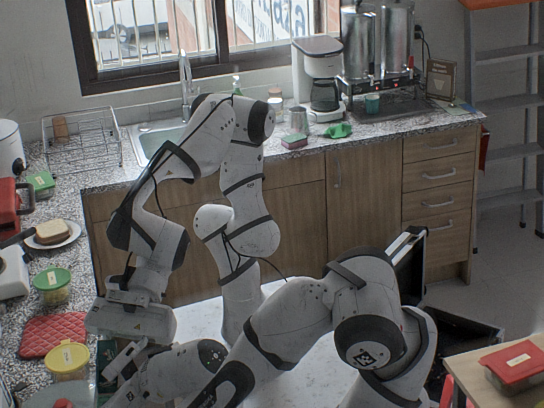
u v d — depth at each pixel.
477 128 3.510
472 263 4.068
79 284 2.486
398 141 3.422
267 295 2.279
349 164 3.401
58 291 2.401
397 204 3.566
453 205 3.660
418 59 3.882
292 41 3.499
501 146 4.256
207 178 3.236
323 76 3.388
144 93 3.559
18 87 3.387
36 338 2.241
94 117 3.423
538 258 4.075
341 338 1.215
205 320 2.359
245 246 2.081
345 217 3.516
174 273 3.389
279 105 3.472
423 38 3.690
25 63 3.352
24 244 2.717
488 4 3.693
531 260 4.063
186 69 3.276
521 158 4.330
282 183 3.348
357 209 3.515
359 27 3.424
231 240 2.099
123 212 1.730
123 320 1.729
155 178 1.795
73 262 2.600
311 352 2.206
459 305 3.767
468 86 3.850
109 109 3.543
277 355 1.302
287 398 2.052
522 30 3.979
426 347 1.290
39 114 3.464
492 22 3.910
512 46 4.003
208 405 1.345
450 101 3.601
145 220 1.741
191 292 3.456
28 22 3.282
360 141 3.320
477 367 2.291
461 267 3.920
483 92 4.073
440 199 3.623
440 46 3.885
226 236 2.098
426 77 3.626
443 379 3.213
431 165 3.526
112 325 1.723
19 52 3.325
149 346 3.597
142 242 1.732
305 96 3.573
